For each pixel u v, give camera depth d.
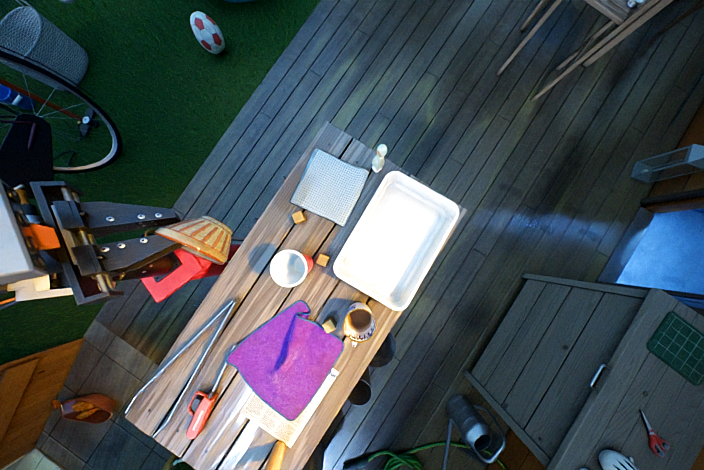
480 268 1.233
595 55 1.225
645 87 1.289
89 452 1.179
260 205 1.251
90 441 1.182
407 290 0.375
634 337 0.664
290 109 1.280
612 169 1.263
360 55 1.300
